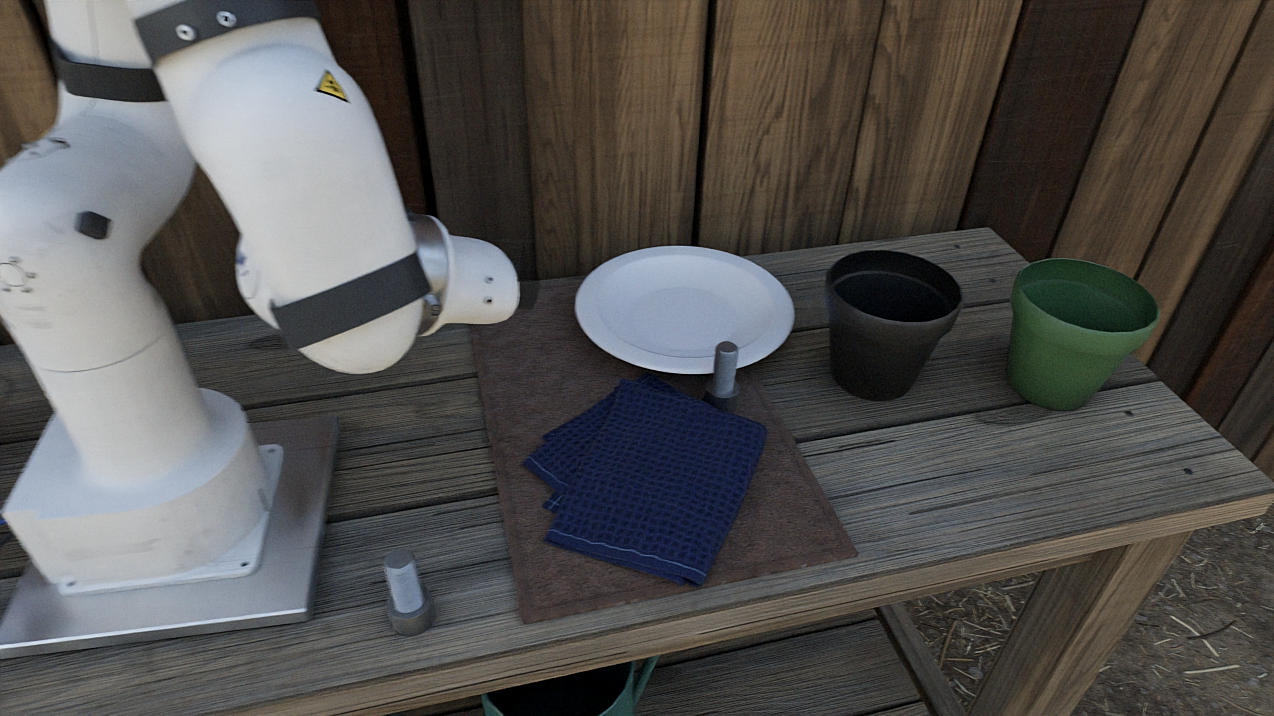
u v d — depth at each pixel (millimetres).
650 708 1135
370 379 788
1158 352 1320
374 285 427
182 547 577
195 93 387
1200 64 1006
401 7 793
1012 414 772
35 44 691
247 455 603
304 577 597
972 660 1427
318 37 415
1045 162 1036
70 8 495
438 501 678
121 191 490
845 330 738
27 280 454
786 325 810
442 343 833
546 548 636
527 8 763
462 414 753
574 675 1139
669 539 622
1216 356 1364
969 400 785
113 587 581
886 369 744
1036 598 891
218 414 614
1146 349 1321
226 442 594
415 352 821
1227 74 1036
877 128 949
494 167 863
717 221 970
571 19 791
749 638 1223
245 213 390
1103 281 781
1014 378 788
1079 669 894
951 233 1024
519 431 732
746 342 802
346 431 733
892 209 1025
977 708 1034
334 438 711
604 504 646
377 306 429
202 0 366
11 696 539
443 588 611
